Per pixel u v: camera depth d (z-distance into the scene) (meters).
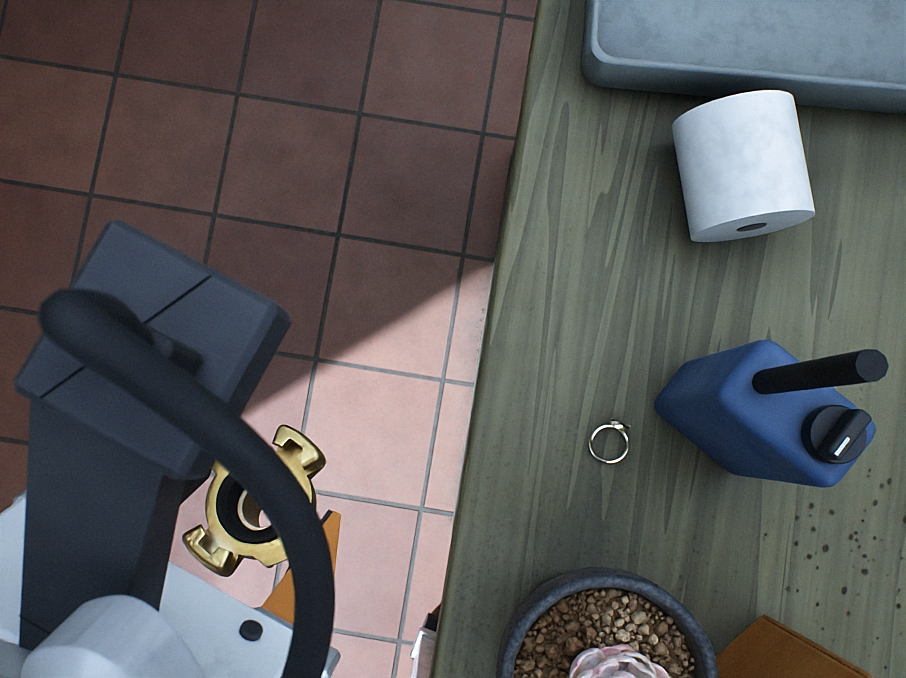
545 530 0.443
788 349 0.452
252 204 1.399
